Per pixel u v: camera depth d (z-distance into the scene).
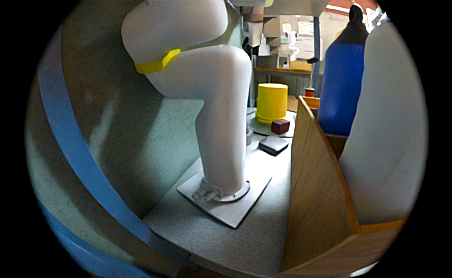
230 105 0.195
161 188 0.316
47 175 0.078
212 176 0.267
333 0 1.752
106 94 0.166
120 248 0.175
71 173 0.117
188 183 0.340
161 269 0.285
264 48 1.695
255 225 0.234
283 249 0.177
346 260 0.064
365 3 1.279
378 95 0.059
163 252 0.251
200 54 0.174
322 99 0.199
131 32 0.118
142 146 0.255
